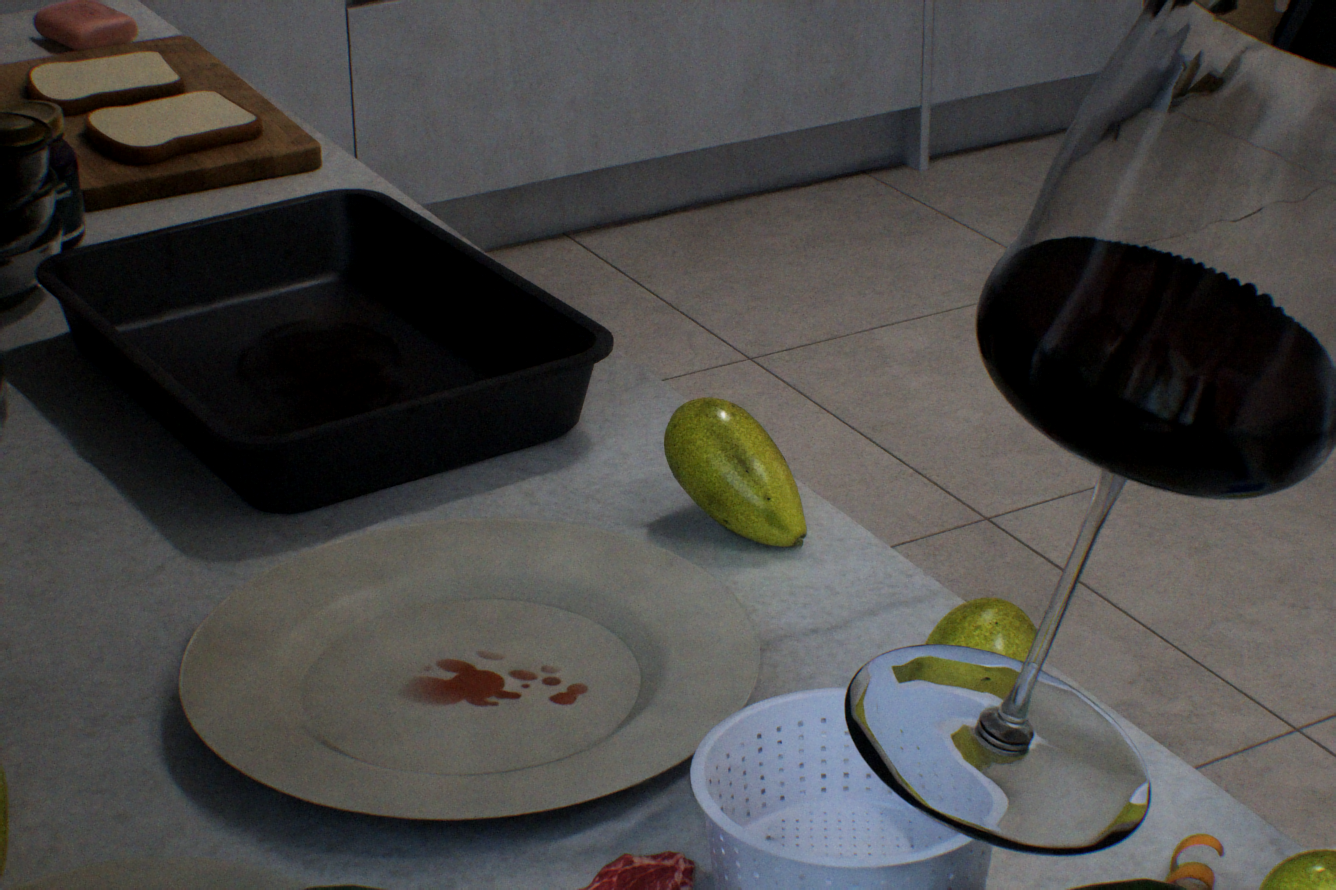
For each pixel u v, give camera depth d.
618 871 1.019
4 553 1.295
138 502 1.346
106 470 1.382
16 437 1.422
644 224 4.261
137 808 1.081
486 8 3.930
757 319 3.882
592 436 1.413
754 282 4.019
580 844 1.054
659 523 1.316
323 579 1.227
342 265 1.628
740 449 1.277
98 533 1.314
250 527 1.318
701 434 1.282
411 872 1.037
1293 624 3.010
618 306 3.936
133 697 1.165
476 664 1.176
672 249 4.154
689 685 1.135
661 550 1.244
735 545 1.293
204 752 1.121
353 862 1.044
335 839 1.059
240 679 1.144
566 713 1.136
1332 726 2.801
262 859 1.046
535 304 1.456
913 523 3.263
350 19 3.821
